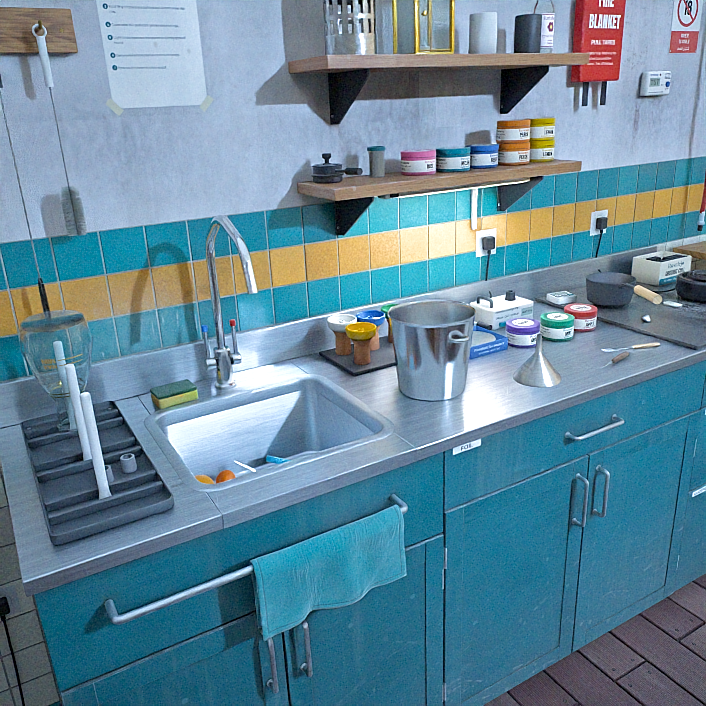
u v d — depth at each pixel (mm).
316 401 1694
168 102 1489
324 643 1363
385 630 1445
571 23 2002
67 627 1065
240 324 1725
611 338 1858
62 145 1408
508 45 1909
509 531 1566
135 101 1454
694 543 2040
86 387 1556
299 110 1649
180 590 1153
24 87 1344
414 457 1324
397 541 1287
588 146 2180
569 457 1603
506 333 1842
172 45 1460
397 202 1863
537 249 2188
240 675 1274
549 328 1849
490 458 1461
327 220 1768
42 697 1738
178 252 1591
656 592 2000
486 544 1537
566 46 2017
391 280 1927
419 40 1596
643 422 1720
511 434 1474
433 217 1940
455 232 1999
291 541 1246
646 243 2460
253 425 1650
